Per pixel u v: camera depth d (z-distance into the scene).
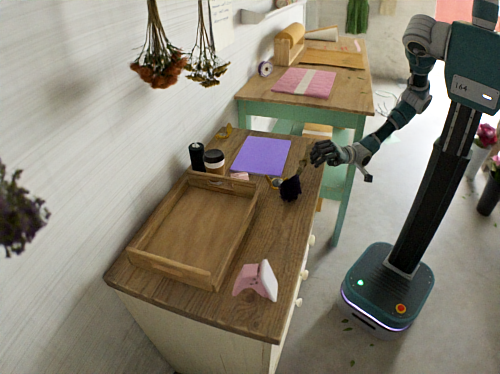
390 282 1.239
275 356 0.835
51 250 0.513
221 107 1.220
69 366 0.563
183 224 0.801
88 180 0.594
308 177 0.953
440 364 1.074
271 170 0.974
